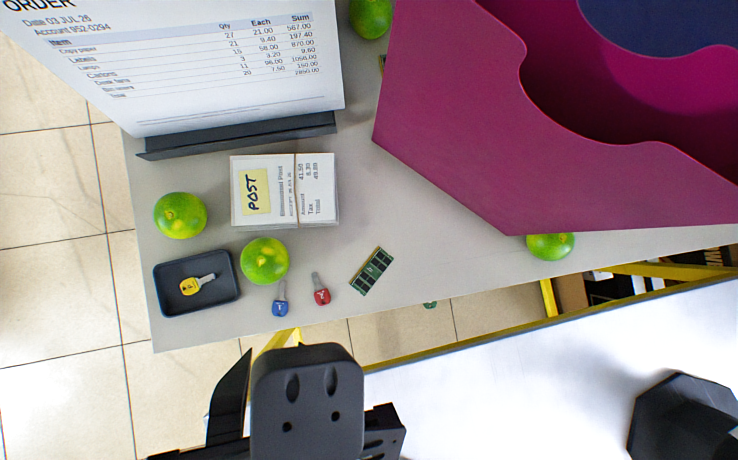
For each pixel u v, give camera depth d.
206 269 0.444
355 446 0.138
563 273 0.483
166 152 0.427
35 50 0.308
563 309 1.229
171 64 0.345
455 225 0.475
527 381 0.526
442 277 0.470
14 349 1.271
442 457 0.511
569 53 0.231
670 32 0.445
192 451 0.185
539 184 0.283
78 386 1.279
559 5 0.206
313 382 0.131
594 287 1.362
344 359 0.137
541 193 0.296
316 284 0.454
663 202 0.211
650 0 0.443
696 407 0.516
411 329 1.379
